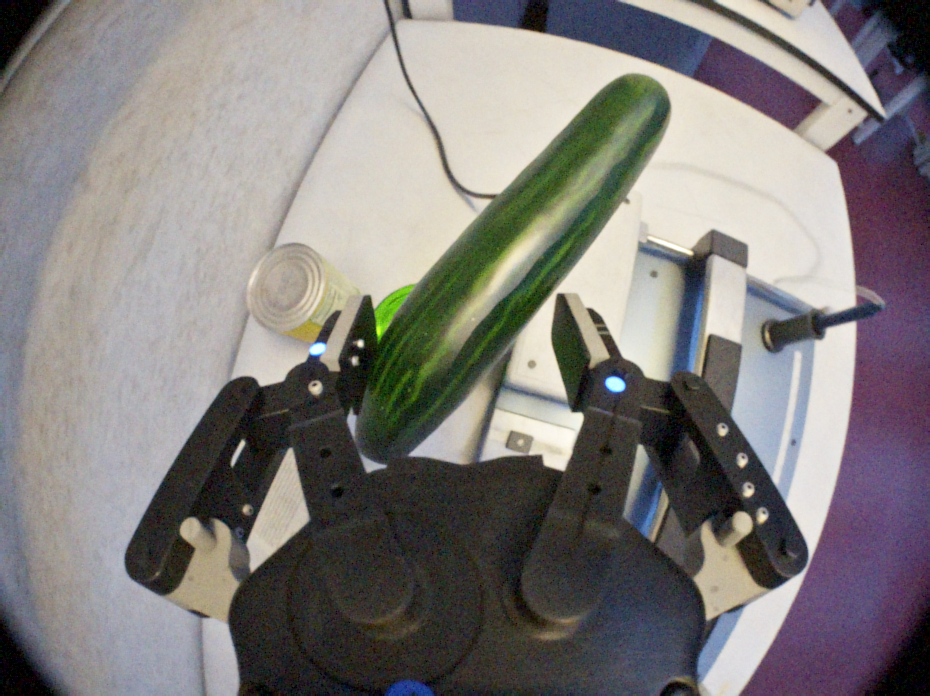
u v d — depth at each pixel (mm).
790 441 291
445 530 58
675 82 386
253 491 80
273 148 331
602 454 62
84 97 108
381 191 387
